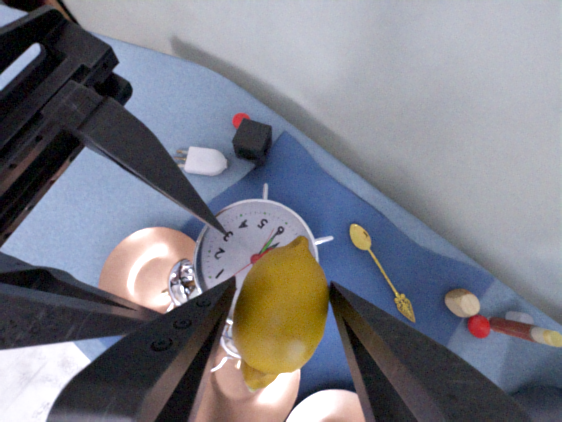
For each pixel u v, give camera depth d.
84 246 0.275
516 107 0.184
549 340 0.216
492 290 0.286
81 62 0.105
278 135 0.326
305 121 0.381
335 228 0.295
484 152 0.228
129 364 0.059
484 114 0.203
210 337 0.098
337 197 0.306
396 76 0.228
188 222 0.287
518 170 0.220
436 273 0.286
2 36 0.090
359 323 0.091
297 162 0.316
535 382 0.262
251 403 0.240
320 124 0.362
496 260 0.334
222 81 0.344
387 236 0.296
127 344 0.066
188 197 0.113
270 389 0.244
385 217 0.302
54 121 0.101
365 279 0.281
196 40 0.410
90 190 0.292
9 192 0.110
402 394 0.065
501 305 0.282
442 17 0.172
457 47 0.180
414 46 0.198
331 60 0.262
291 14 0.251
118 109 0.098
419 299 0.278
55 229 0.278
